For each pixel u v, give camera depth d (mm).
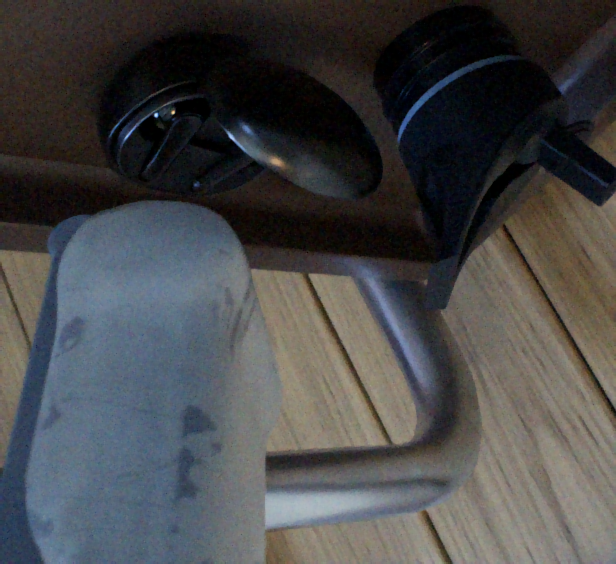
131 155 370
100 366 76
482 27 418
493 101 396
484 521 576
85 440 72
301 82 357
